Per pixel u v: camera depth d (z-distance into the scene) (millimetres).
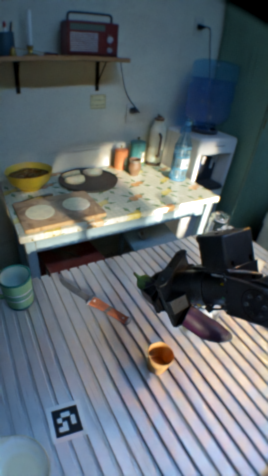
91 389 569
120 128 1496
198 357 637
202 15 1229
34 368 602
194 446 478
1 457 438
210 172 1671
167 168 1598
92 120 1399
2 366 601
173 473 441
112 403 546
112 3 1053
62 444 478
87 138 1453
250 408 535
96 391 566
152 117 1534
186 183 1423
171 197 1275
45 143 1372
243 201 1674
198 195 1307
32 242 1017
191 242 1032
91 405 552
